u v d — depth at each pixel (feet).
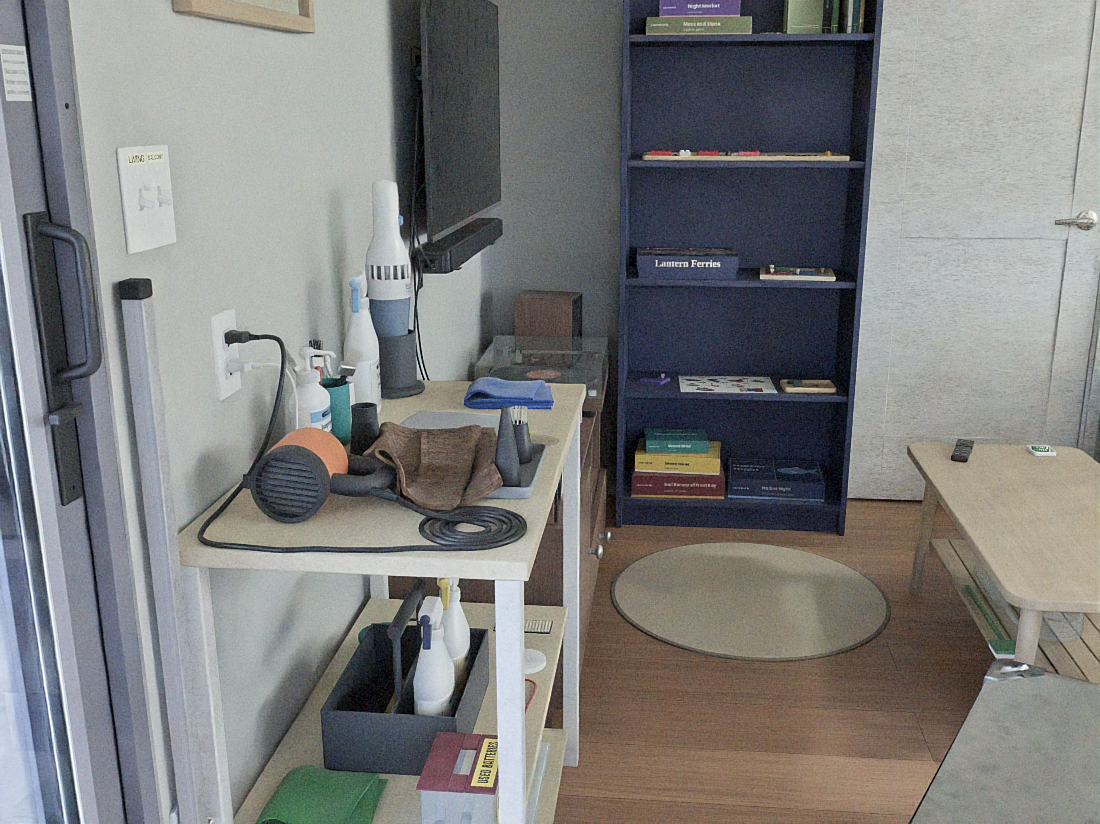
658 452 11.490
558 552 7.082
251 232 5.056
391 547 4.137
